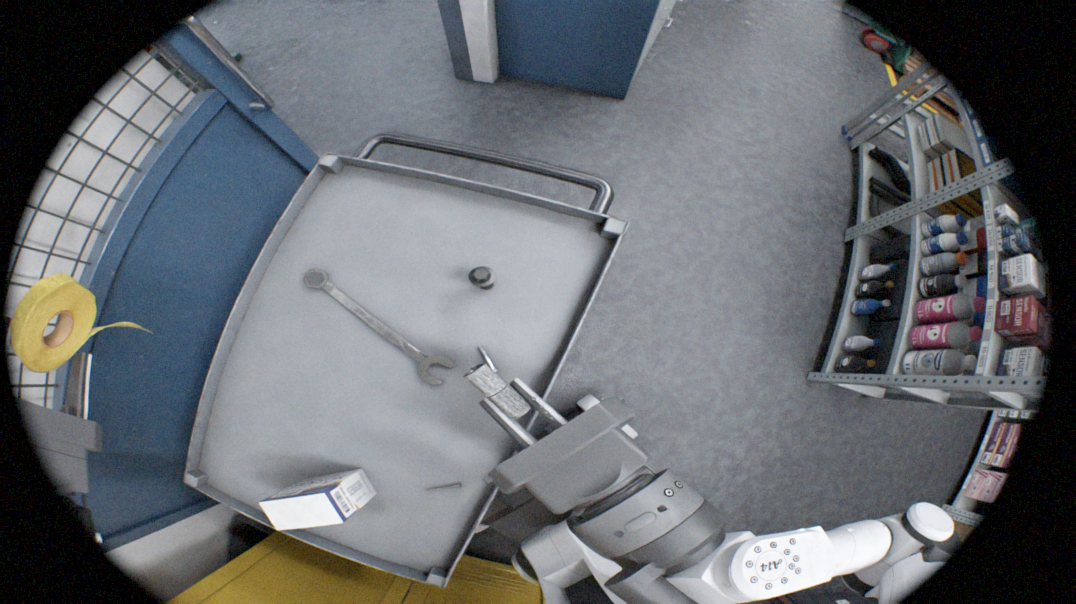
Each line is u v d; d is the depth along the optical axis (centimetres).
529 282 53.8
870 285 120.8
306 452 51.2
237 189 56.7
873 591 25.8
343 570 89.7
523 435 33.2
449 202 55.0
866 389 126.0
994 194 64.5
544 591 57.7
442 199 55.1
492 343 53.0
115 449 45.3
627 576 24.2
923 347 87.5
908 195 135.3
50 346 17.5
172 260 50.0
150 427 54.4
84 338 21.7
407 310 53.4
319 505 38.9
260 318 53.3
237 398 52.0
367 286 53.8
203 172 47.3
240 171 54.9
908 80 91.5
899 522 29.2
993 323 60.4
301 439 51.4
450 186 55.3
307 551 92.9
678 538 25.0
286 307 53.4
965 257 79.2
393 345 52.9
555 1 94.8
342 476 47.4
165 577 63.3
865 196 134.6
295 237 54.6
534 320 53.3
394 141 55.6
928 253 94.5
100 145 31.2
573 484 29.9
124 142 35.0
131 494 48.8
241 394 52.0
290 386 52.2
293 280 53.9
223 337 50.1
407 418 51.9
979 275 82.1
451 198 55.1
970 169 82.5
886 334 115.7
